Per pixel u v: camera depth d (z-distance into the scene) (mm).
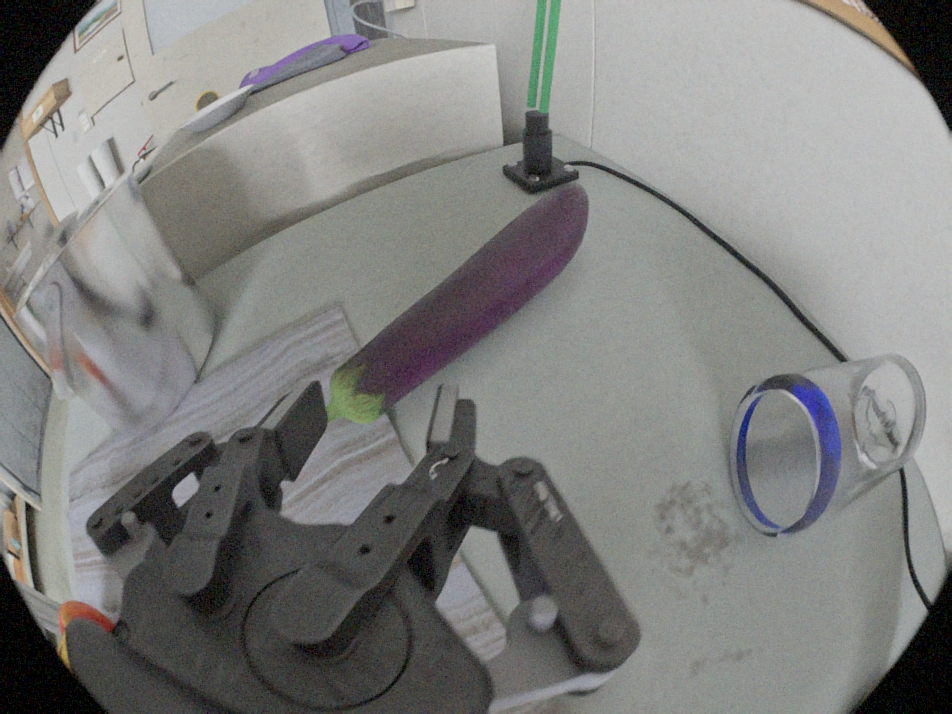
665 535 152
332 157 359
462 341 197
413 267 276
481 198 326
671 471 171
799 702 63
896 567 84
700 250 267
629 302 239
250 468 83
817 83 118
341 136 347
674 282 247
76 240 107
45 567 513
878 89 67
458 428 117
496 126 428
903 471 121
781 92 153
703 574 136
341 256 295
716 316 226
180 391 214
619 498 167
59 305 106
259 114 278
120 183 135
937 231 73
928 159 55
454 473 90
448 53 326
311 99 297
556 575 61
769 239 240
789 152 180
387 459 188
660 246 271
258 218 360
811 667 77
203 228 325
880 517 115
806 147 162
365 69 304
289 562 61
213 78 963
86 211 159
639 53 248
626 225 289
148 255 174
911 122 54
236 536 63
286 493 178
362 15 2282
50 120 437
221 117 293
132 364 171
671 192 321
